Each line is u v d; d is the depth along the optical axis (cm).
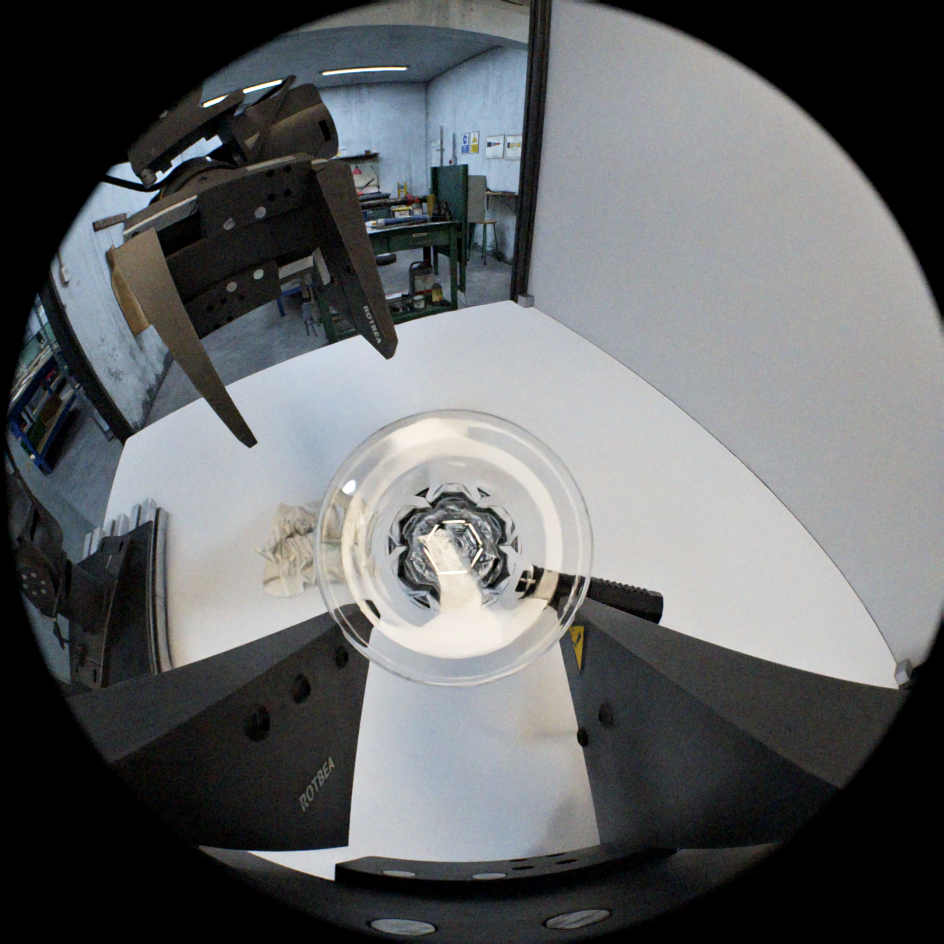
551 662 24.7
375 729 20.3
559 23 19.1
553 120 37.6
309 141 11.8
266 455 38.4
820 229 17.2
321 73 170.6
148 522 25.2
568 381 50.6
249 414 43.8
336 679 6.2
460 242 182.3
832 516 28.7
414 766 18.6
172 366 215.3
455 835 14.8
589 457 40.0
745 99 12.9
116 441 150.9
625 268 45.3
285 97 8.4
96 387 108.0
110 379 121.6
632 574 30.0
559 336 60.8
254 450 38.9
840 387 23.6
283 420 42.9
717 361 38.9
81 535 72.9
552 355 55.7
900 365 14.9
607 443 41.8
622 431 43.5
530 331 61.5
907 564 17.2
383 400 45.9
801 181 15.4
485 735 20.6
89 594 15.0
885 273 12.2
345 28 67.1
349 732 6.1
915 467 15.6
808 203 16.5
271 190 8.7
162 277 6.6
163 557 26.9
